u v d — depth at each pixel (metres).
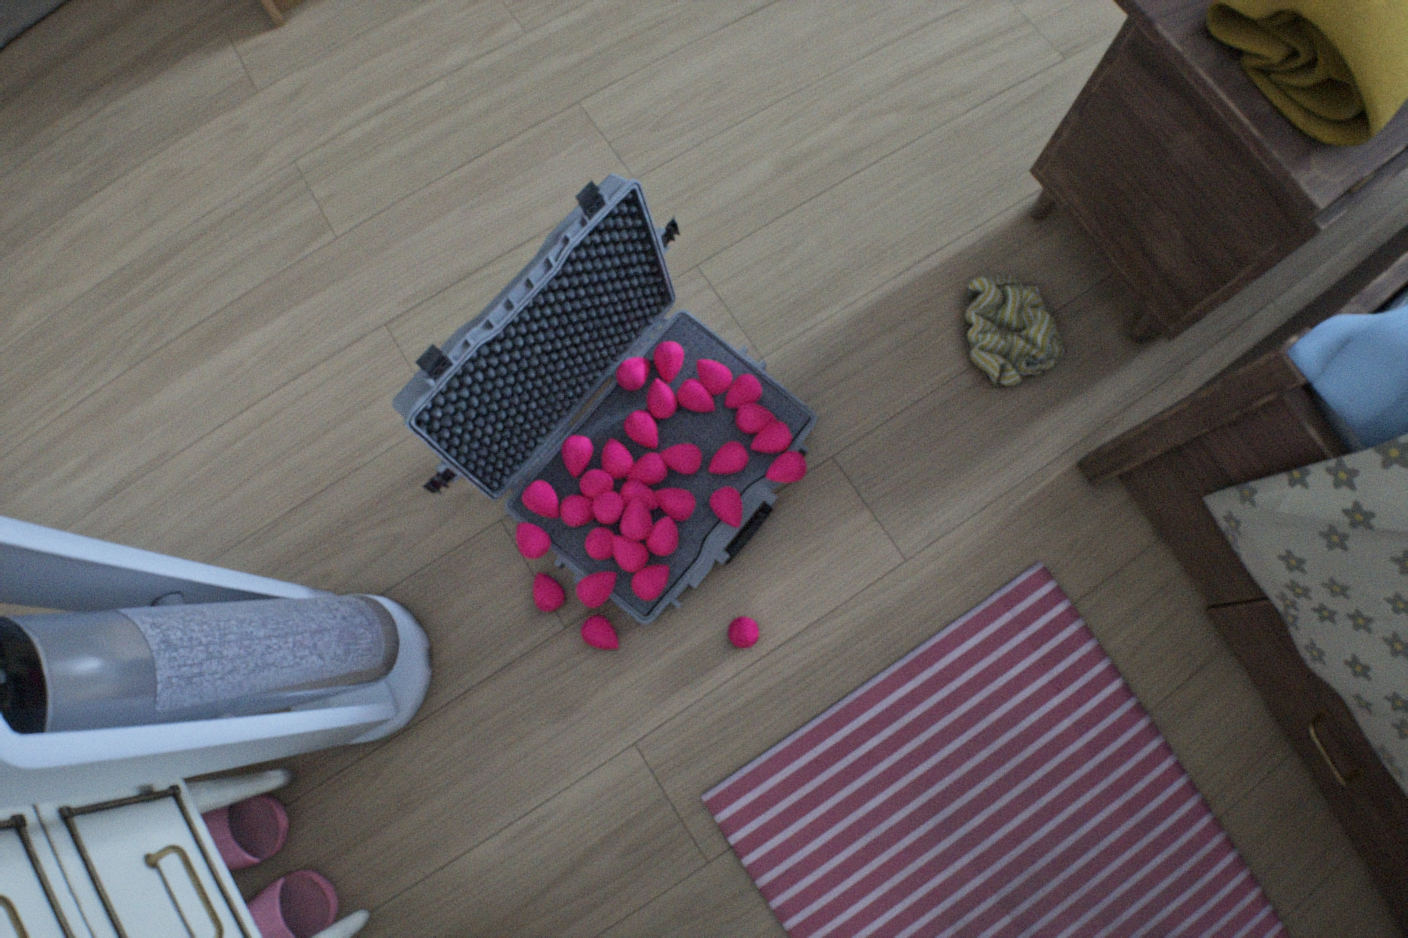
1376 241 1.245
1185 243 0.963
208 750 0.614
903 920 1.009
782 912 1.010
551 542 1.074
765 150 1.275
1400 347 0.656
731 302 1.214
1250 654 1.035
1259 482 0.820
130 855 0.635
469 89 1.308
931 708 1.070
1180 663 1.086
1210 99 0.800
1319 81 0.733
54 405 1.183
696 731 1.070
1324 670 0.850
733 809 1.040
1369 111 0.688
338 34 1.341
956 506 1.140
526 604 1.110
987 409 1.173
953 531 1.131
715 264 1.229
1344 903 1.002
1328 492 0.733
